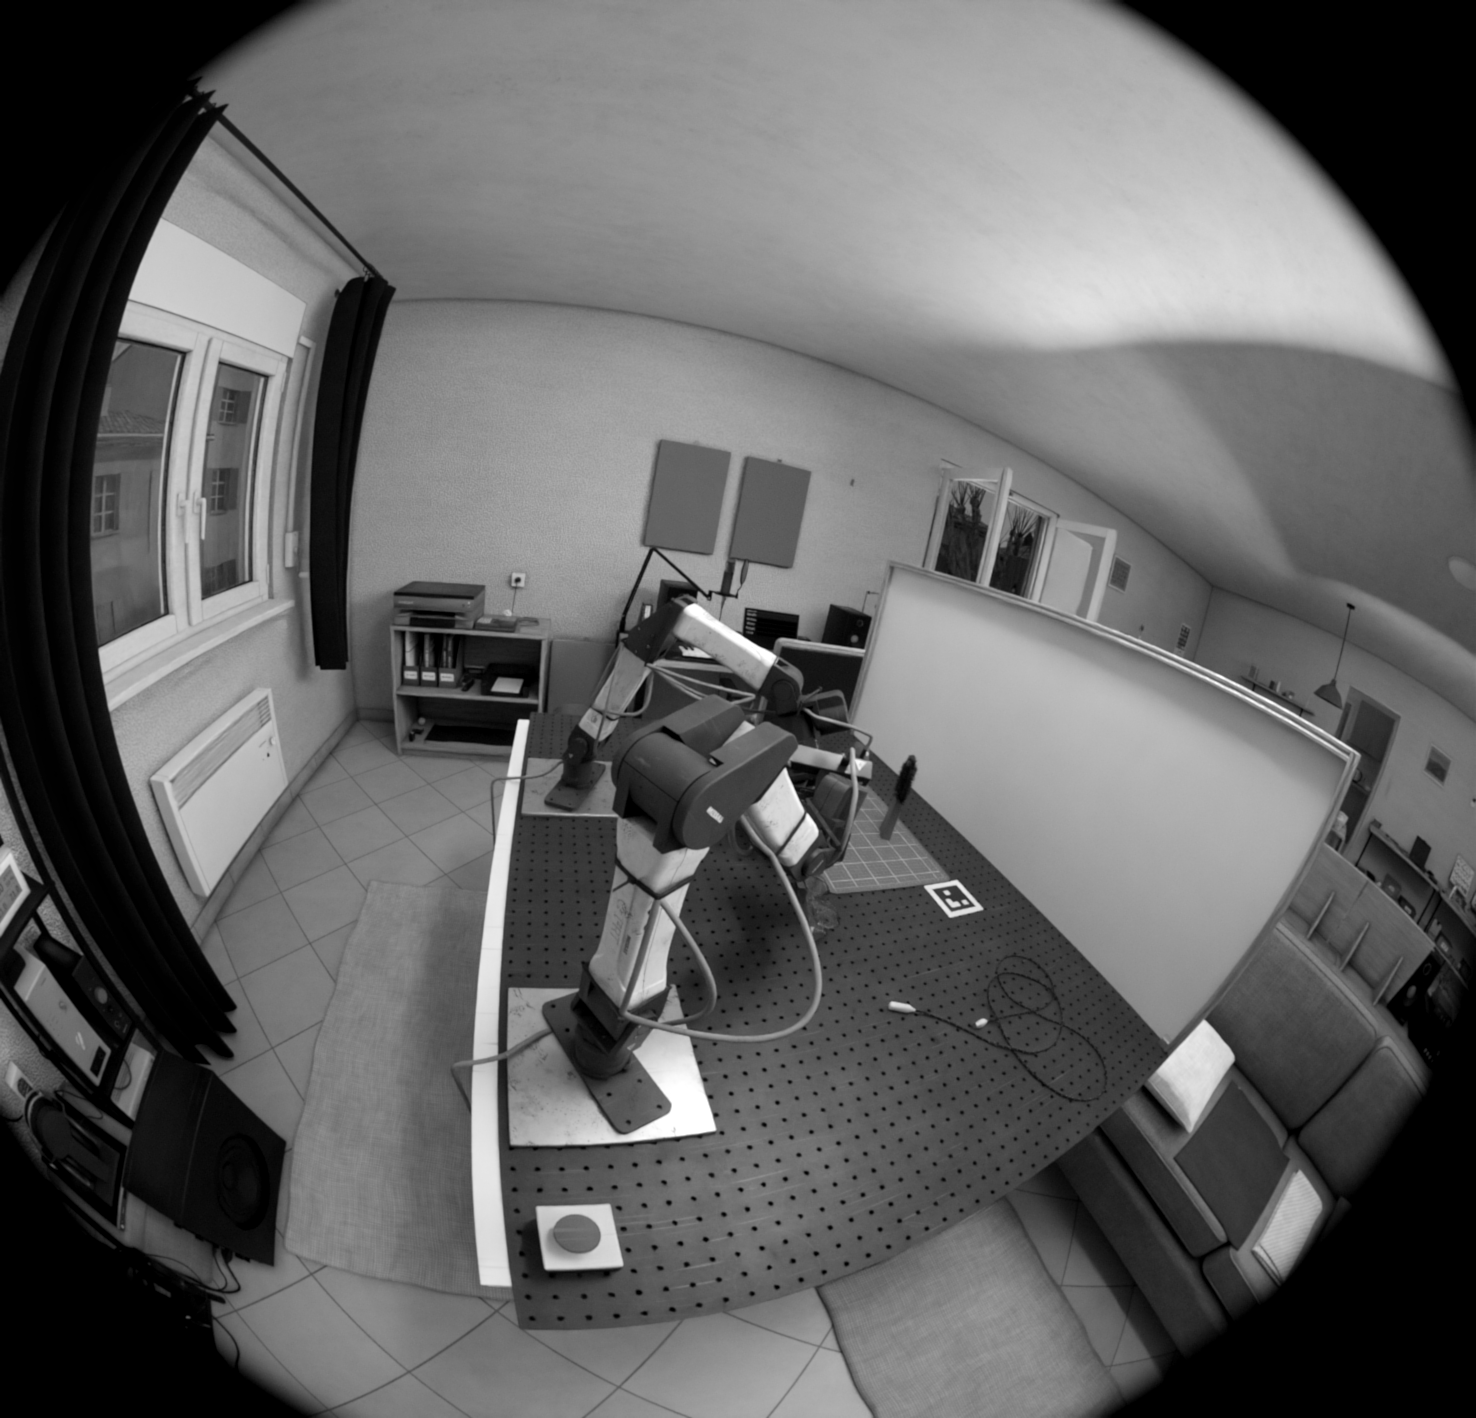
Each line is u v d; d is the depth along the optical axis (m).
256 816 1.372
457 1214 0.625
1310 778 0.349
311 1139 0.633
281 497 1.460
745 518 2.754
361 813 1.888
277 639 1.635
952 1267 0.571
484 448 2.288
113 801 0.488
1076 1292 0.355
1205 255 0.420
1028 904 0.880
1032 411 2.206
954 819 1.158
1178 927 0.544
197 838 0.983
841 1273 0.259
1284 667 3.290
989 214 0.780
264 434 1.204
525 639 2.702
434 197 0.920
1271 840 0.405
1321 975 0.445
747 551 2.836
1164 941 0.564
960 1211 0.318
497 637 2.656
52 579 0.294
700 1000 0.619
